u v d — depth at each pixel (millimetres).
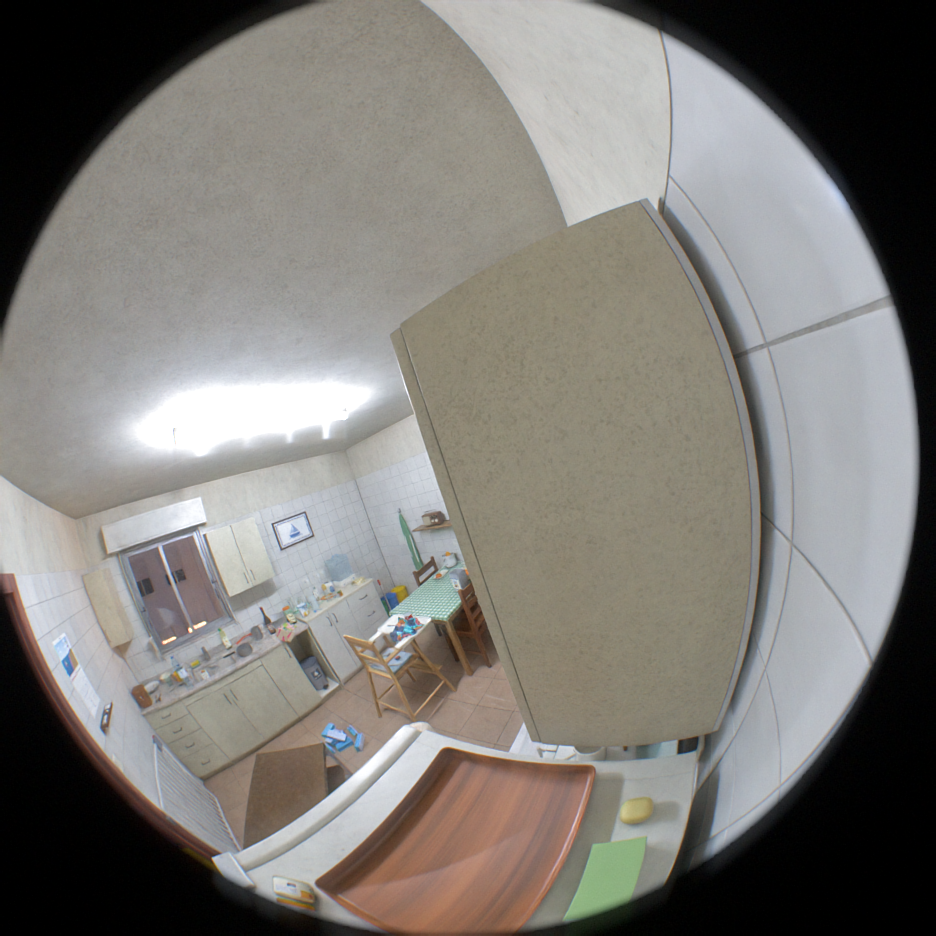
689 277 151
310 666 2223
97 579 870
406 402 2614
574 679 267
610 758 351
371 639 2041
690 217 116
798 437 89
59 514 585
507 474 273
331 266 641
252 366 939
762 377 121
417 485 3464
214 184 223
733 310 129
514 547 282
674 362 177
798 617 74
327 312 851
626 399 205
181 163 128
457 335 272
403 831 169
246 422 1352
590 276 197
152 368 560
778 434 116
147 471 1217
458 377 281
